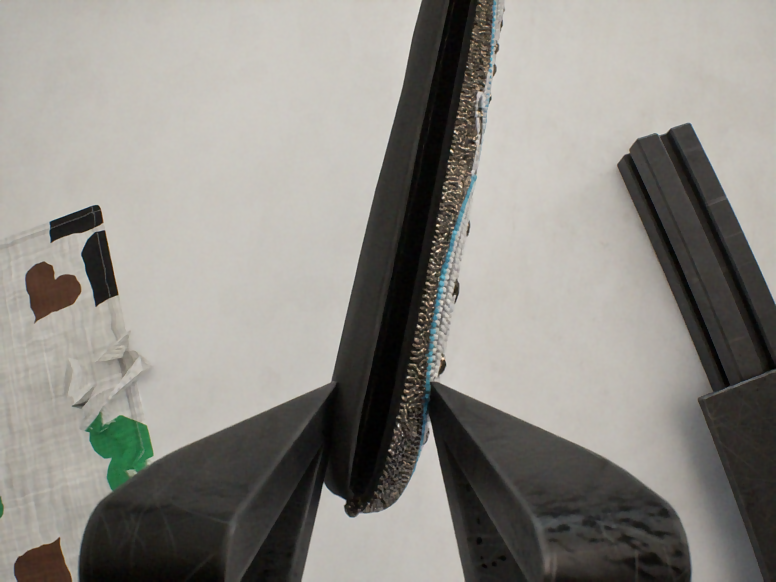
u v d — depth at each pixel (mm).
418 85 154
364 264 164
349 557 342
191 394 371
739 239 324
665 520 68
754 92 385
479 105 169
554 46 403
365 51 414
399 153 151
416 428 133
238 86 416
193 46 427
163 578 66
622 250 369
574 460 87
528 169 385
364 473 196
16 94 432
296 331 374
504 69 402
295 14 425
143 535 67
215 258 389
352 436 120
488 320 366
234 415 366
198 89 418
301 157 400
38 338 385
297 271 383
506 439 98
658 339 355
